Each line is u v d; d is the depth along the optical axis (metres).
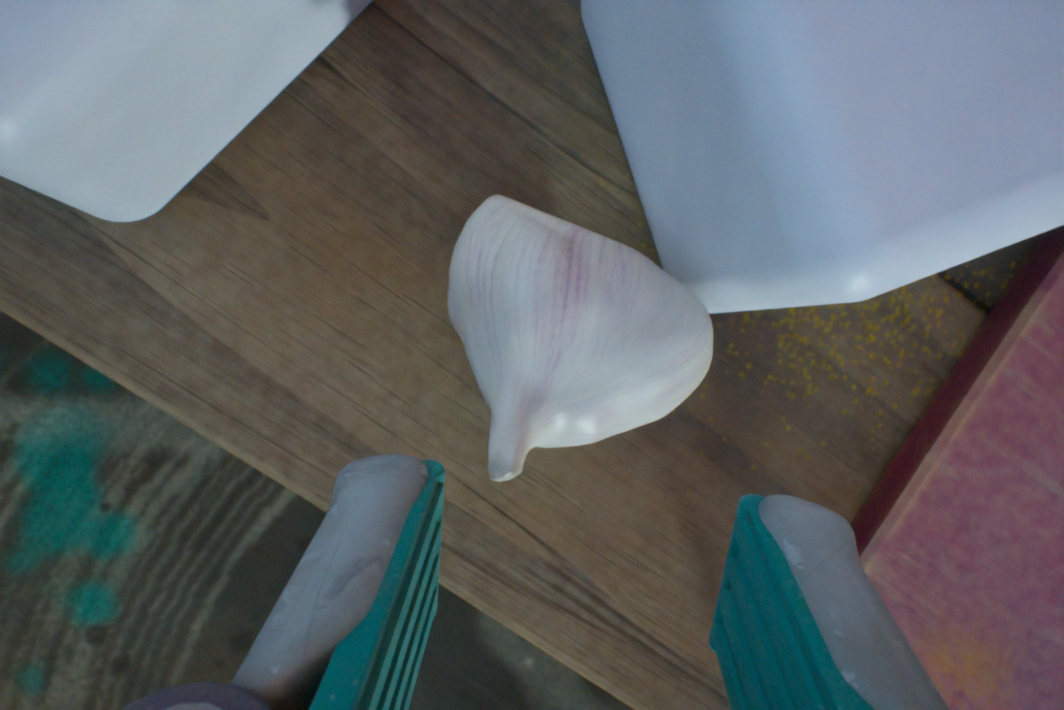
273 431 0.209
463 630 0.985
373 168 0.212
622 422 0.183
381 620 0.074
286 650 0.069
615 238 0.225
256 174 0.207
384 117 0.212
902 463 0.235
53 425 0.894
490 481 0.220
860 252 0.143
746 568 0.095
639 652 0.229
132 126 0.146
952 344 0.245
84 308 0.200
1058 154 0.147
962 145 0.144
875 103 0.141
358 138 0.211
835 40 0.139
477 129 0.217
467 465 0.219
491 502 0.220
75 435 0.898
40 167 0.134
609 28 0.194
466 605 0.984
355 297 0.212
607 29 0.195
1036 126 0.146
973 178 0.145
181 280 0.204
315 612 0.073
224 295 0.206
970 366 0.237
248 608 0.937
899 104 0.141
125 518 0.910
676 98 0.173
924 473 0.227
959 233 0.146
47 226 0.198
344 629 0.072
